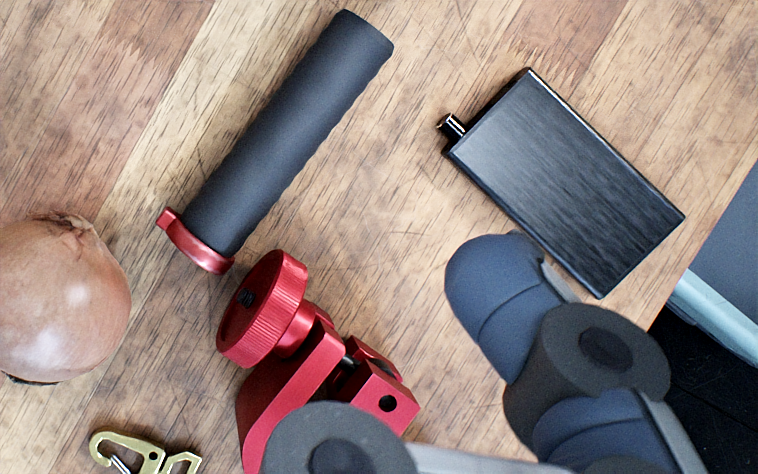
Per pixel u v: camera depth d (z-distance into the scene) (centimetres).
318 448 8.8
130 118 38.5
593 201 36.8
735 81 37.1
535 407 12.0
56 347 32.2
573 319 12.2
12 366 32.8
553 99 36.5
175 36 38.0
